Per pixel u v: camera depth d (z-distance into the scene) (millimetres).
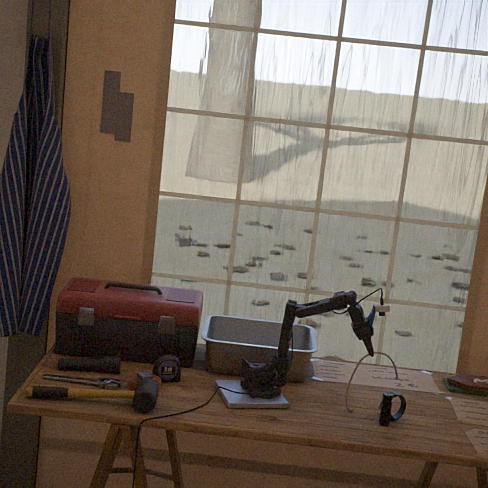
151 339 2570
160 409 2277
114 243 2911
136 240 2906
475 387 2630
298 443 2208
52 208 2728
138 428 2206
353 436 2244
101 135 2847
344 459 3018
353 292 2346
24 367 2943
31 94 2773
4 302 2737
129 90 2818
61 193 2729
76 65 2808
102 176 2871
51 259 2752
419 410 2465
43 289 2762
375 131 2810
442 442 2272
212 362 2558
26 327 2778
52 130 2713
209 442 3025
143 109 2827
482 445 2281
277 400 2375
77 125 2843
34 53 2702
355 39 2760
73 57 2803
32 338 2924
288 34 2764
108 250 2916
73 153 2859
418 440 2266
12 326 2751
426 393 2600
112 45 2794
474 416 2467
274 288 2916
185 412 2270
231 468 3037
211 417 2262
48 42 2728
